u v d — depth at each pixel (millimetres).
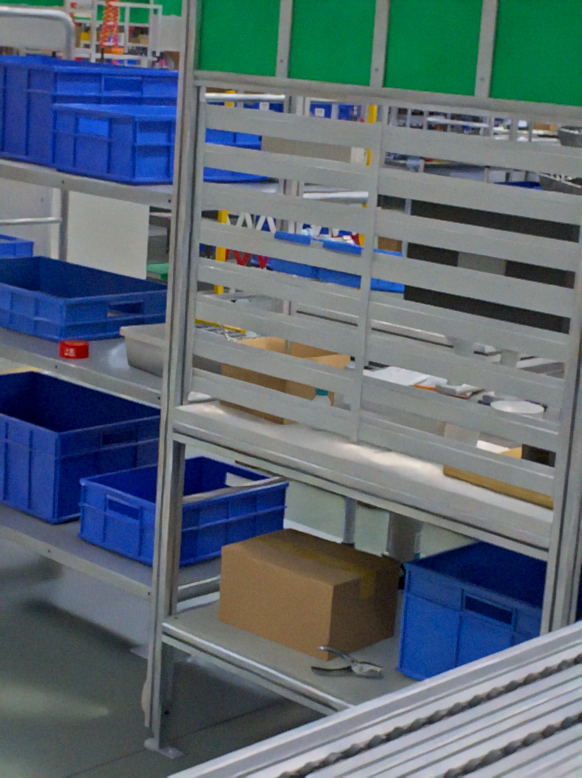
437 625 3080
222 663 3263
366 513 5251
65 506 3949
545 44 2589
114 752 3423
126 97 3842
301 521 5118
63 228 4571
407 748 1864
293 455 3060
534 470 2717
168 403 3302
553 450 2678
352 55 2871
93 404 4376
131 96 3841
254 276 3123
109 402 4330
